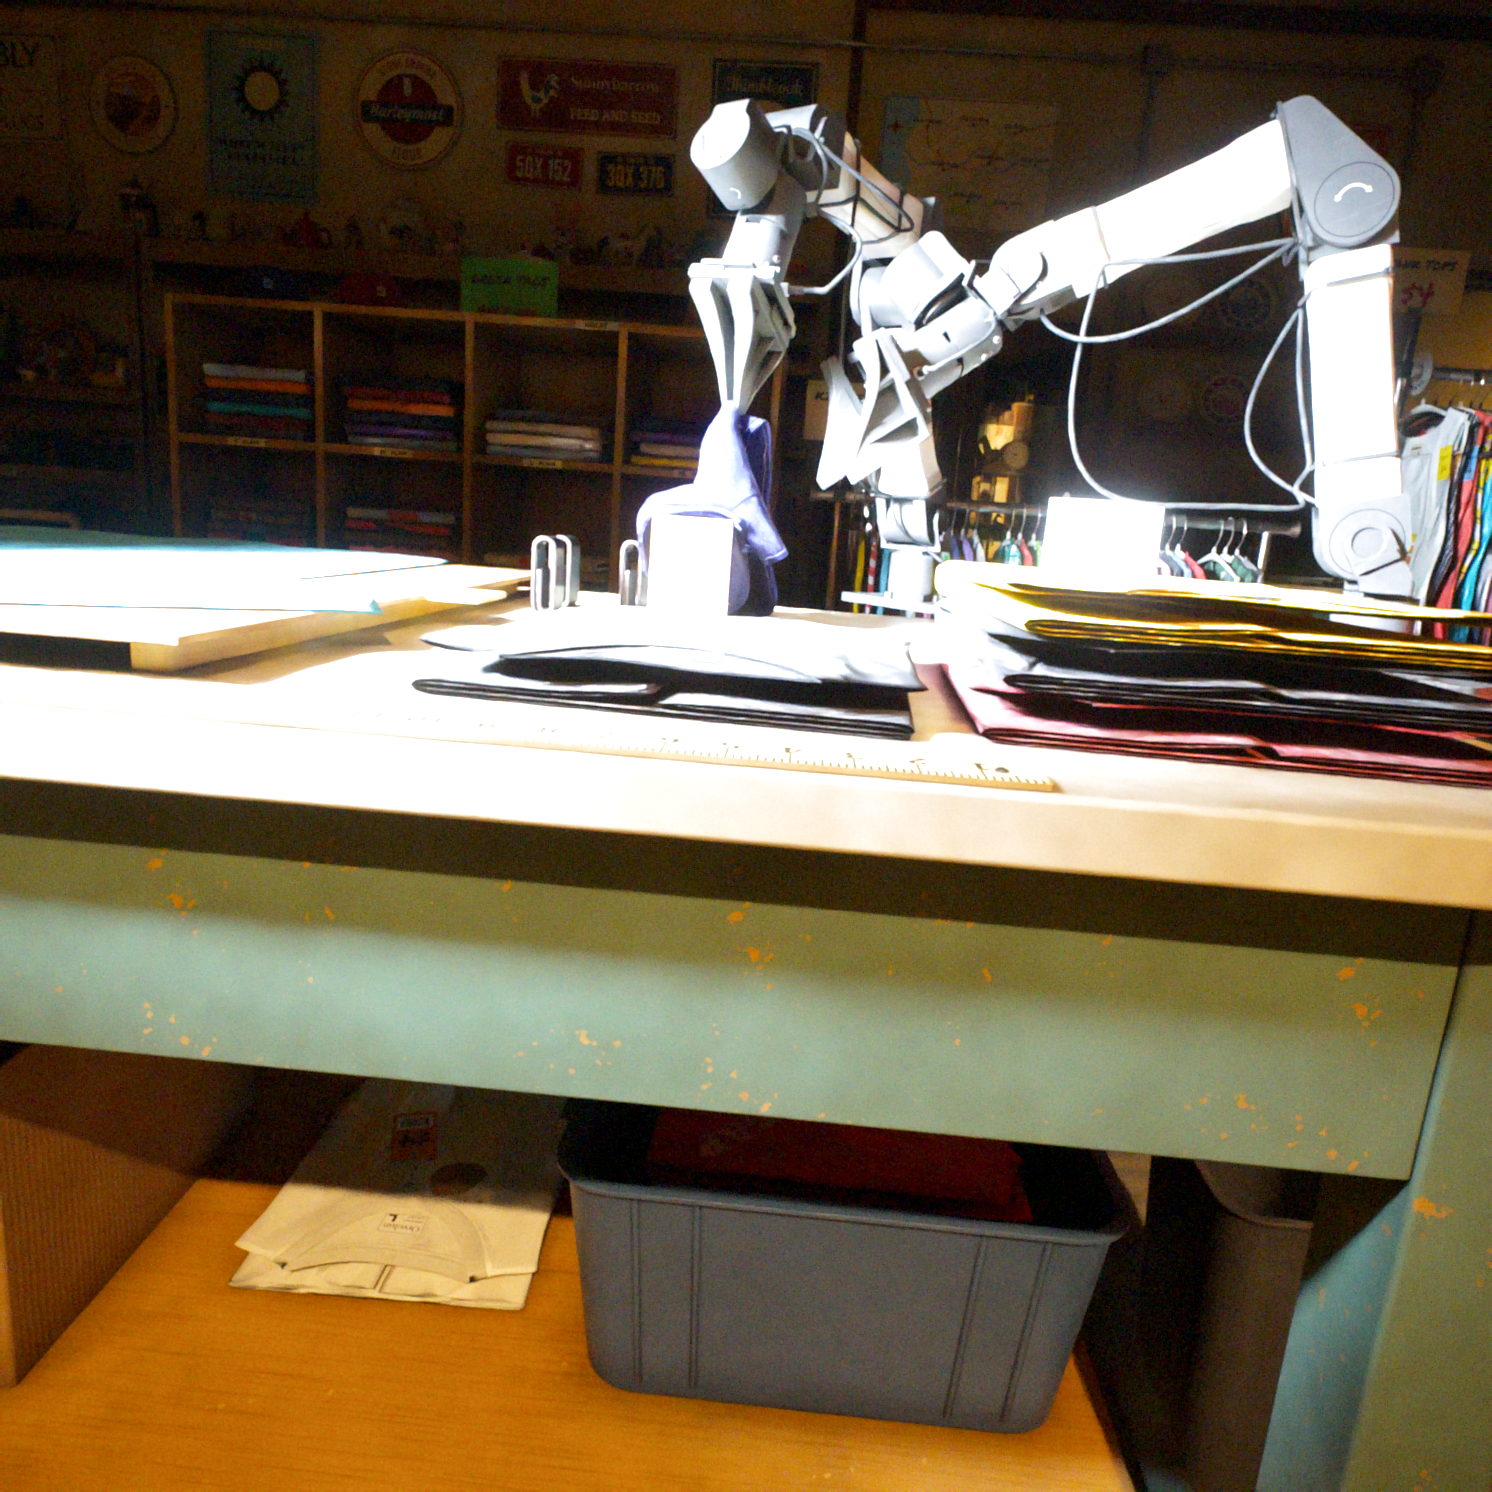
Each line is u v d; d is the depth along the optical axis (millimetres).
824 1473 734
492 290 2363
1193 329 3803
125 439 4181
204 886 466
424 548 2251
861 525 2246
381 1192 960
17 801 463
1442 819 392
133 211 3839
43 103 3959
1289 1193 1043
